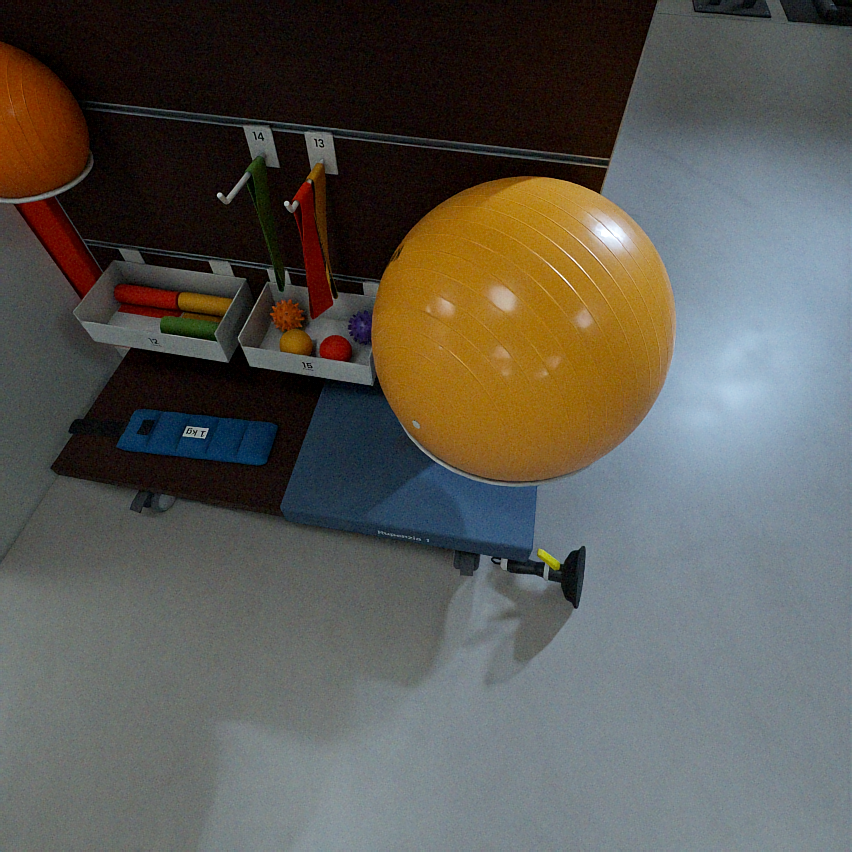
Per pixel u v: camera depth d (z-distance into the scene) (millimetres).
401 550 1162
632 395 640
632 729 977
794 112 2211
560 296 579
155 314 1163
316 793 921
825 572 1140
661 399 1391
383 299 700
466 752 955
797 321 1550
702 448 1310
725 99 2268
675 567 1145
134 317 1160
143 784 927
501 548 981
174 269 1126
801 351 1486
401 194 886
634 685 1017
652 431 1336
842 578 1133
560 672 1029
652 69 2416
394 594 1109
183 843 882
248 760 947
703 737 970
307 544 1168
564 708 995
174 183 955
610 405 629
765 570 1142
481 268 596
